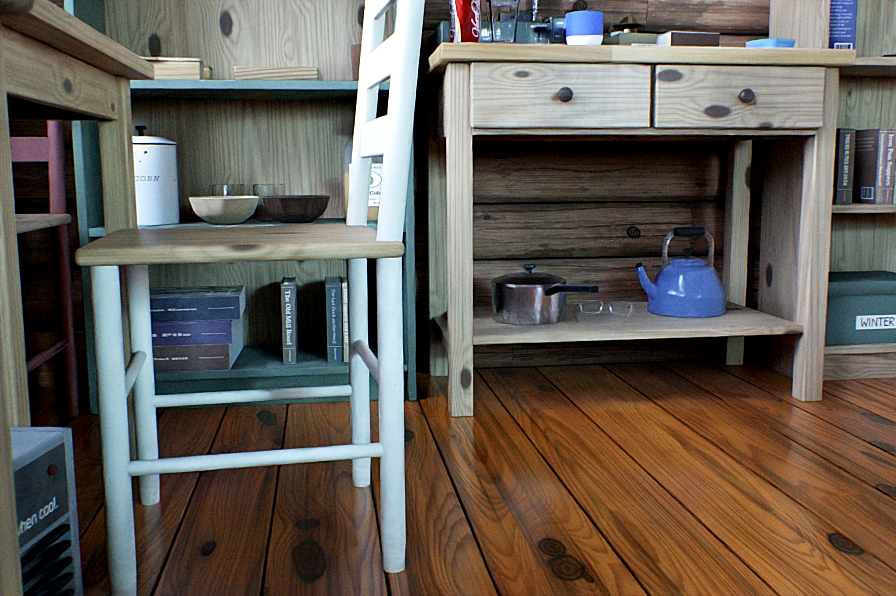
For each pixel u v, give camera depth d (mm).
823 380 2312
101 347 1095
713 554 1275
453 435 1853
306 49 2262
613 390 2221
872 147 2302
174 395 1472
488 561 1257
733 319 2173
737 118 1962
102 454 1118
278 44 2250
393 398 1188
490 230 2422
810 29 2209
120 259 1079
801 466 1648
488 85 1875
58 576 763
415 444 1794
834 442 1790
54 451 726
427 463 1677
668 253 2522
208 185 2274
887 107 2486
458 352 1967
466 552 1287
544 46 1871
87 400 2151
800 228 2090
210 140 2259
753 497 1494
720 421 1944
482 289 2438
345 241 1153
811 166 2036
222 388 2079
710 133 1979
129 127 1556
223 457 1157
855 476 1597
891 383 2276
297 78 2028
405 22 1126
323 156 2304
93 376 2014
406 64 1132
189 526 1385
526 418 1976
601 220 2466
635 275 2496
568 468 1645
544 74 1888
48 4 984
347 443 1803
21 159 1942
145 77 1561
